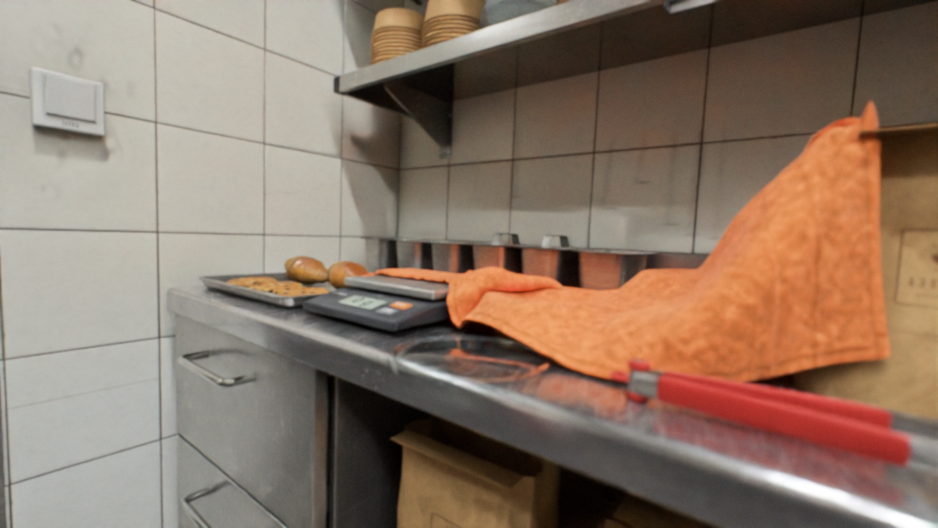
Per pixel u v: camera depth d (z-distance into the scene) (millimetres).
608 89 865
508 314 451
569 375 372
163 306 807
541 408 309
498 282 528
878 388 329
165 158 792
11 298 650
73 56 683
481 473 432
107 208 731
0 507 656
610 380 364
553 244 953
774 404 260
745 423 270
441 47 782
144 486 806
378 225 1203
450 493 481
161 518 834
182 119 808
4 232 639
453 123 1117
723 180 747
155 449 815
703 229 769
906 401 319
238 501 647
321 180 1050
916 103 600
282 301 618
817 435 246
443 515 485
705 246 768
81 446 729
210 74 839
